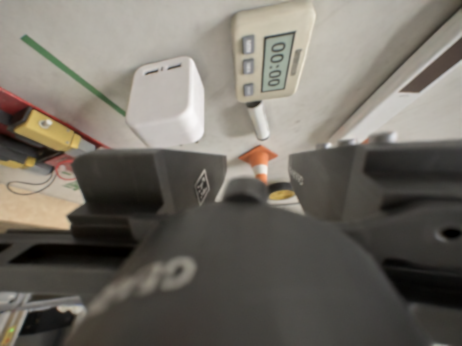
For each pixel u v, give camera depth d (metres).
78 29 0.176
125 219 0.065
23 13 0.168
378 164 0.053
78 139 0.249
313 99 0.248
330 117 0.277
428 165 0.052
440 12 0.183
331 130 0.300
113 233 0.067
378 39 0.195
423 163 0.052
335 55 0.204
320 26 0.181
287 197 0.456
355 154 0.059
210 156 0.107
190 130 0.172
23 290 0.065
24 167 0.274
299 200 0.109
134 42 0.184
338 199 0.069
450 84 0.246
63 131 0.236
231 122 0.274
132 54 0.193
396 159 0.052
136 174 0.066
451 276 0.050
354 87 0.237
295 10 0.157
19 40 0.184
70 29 0.176
